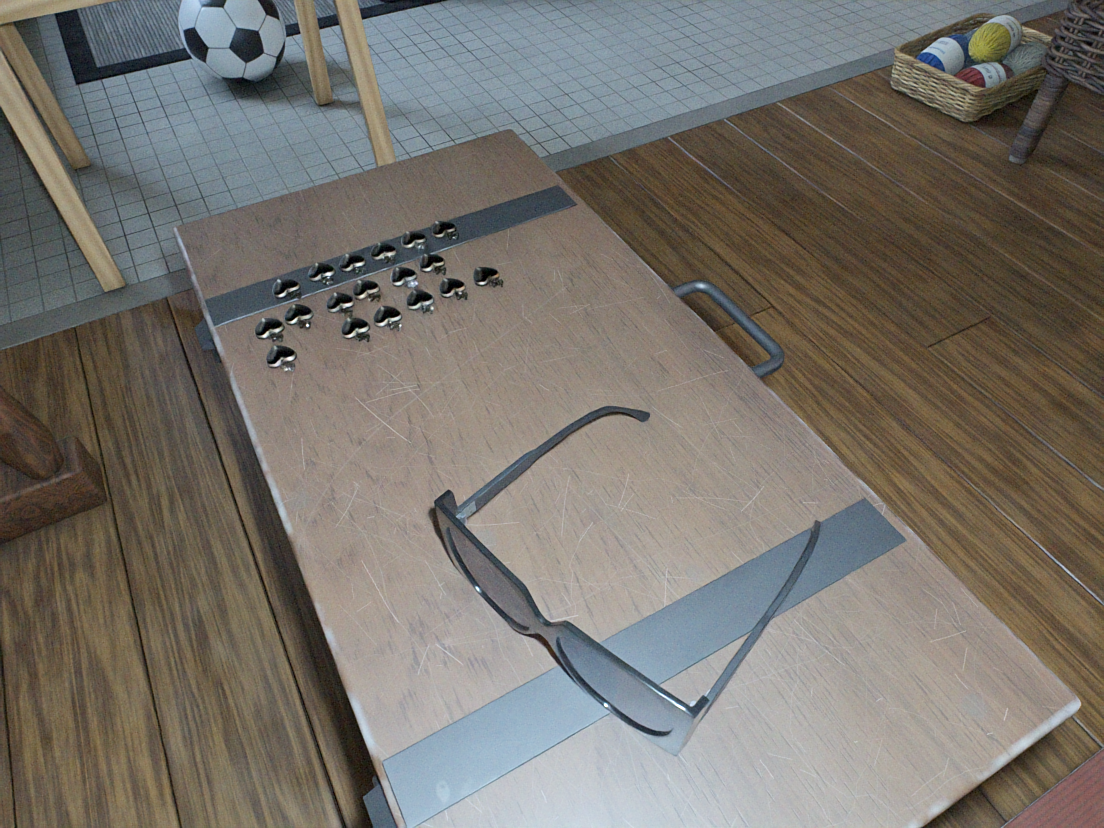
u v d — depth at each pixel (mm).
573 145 1565
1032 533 967
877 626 382
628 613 388
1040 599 909
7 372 1165
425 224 601
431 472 446
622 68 1778
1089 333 1198
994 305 1242
